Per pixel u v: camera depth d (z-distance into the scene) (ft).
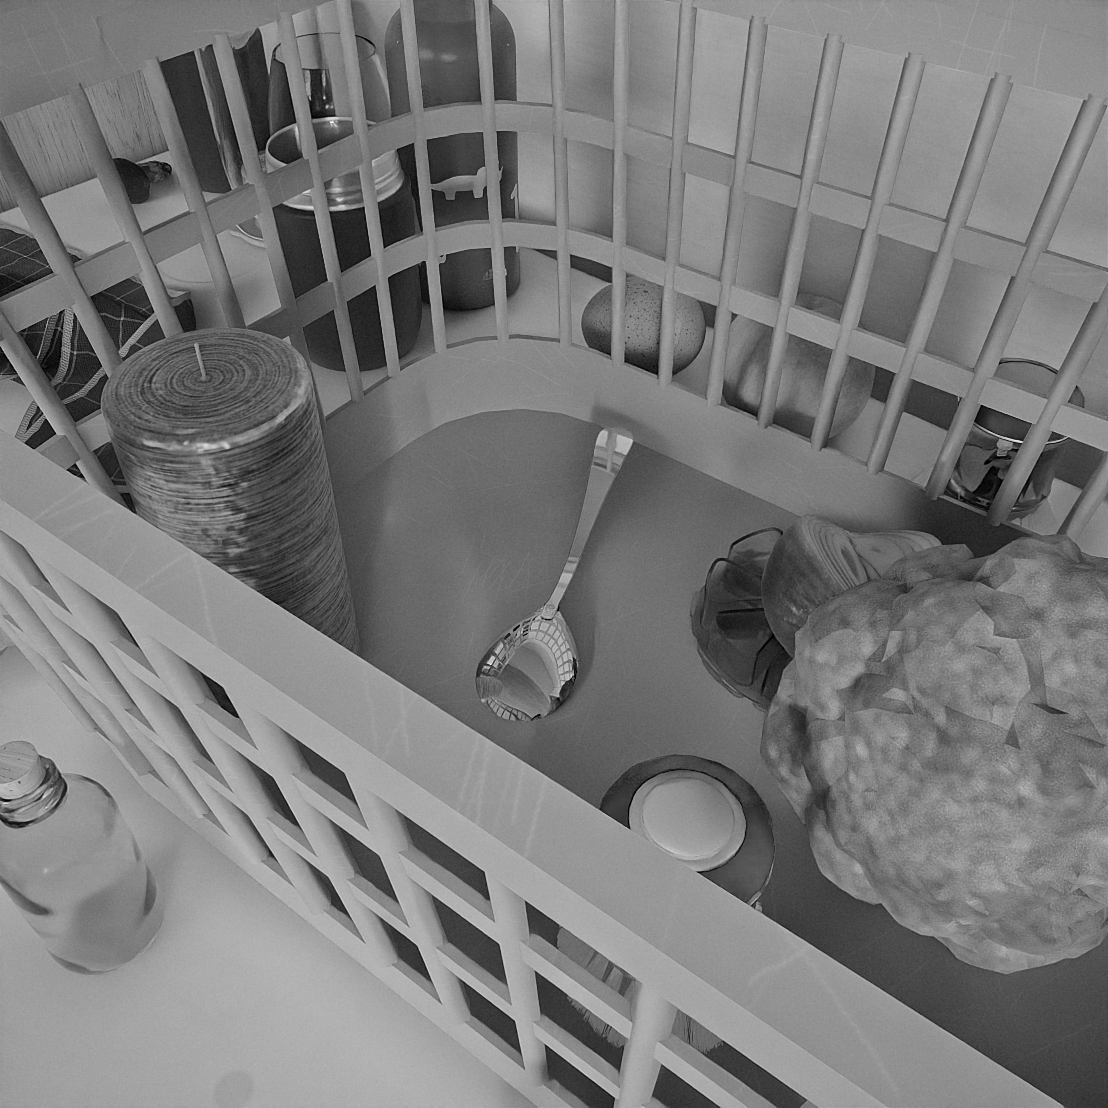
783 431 1.688
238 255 2.371
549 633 1.512
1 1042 1.148
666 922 0.392
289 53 1.427
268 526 1.211
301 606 1.319
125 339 2.036
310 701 0.467
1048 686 0.977
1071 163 1.261
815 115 1.415
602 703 1.462
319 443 1.244
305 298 1.584
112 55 1.244
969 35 1.274
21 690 1.491
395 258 1.704
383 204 1.834
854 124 2.036
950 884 1.004
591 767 1.387
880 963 1.202
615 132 1.604
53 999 1.181
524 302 2.239
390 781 0.465
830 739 1.102
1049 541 1.031
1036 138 1.833
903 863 1.021
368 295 1.919
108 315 2.020
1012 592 1.003
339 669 0.470
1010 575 1.008
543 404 1.933
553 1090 0.978
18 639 1.150
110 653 0.870
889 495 1.626
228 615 0.496
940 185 1.988
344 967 1.210
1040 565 1.001
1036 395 1.422
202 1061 1.135
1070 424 1.413
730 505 1.758
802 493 1.718
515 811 0.423
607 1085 0.810
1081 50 1.215
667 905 0.394
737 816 1.008
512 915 0.647
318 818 0.825
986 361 1.431
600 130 1.627
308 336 1.987
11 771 1.003
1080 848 0.971
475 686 1.482
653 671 1.504
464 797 0.431
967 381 1.469
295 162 1.499
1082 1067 1.123
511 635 1.511
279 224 1.846
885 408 1.564
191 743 0.982
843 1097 0.375
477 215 2.064
